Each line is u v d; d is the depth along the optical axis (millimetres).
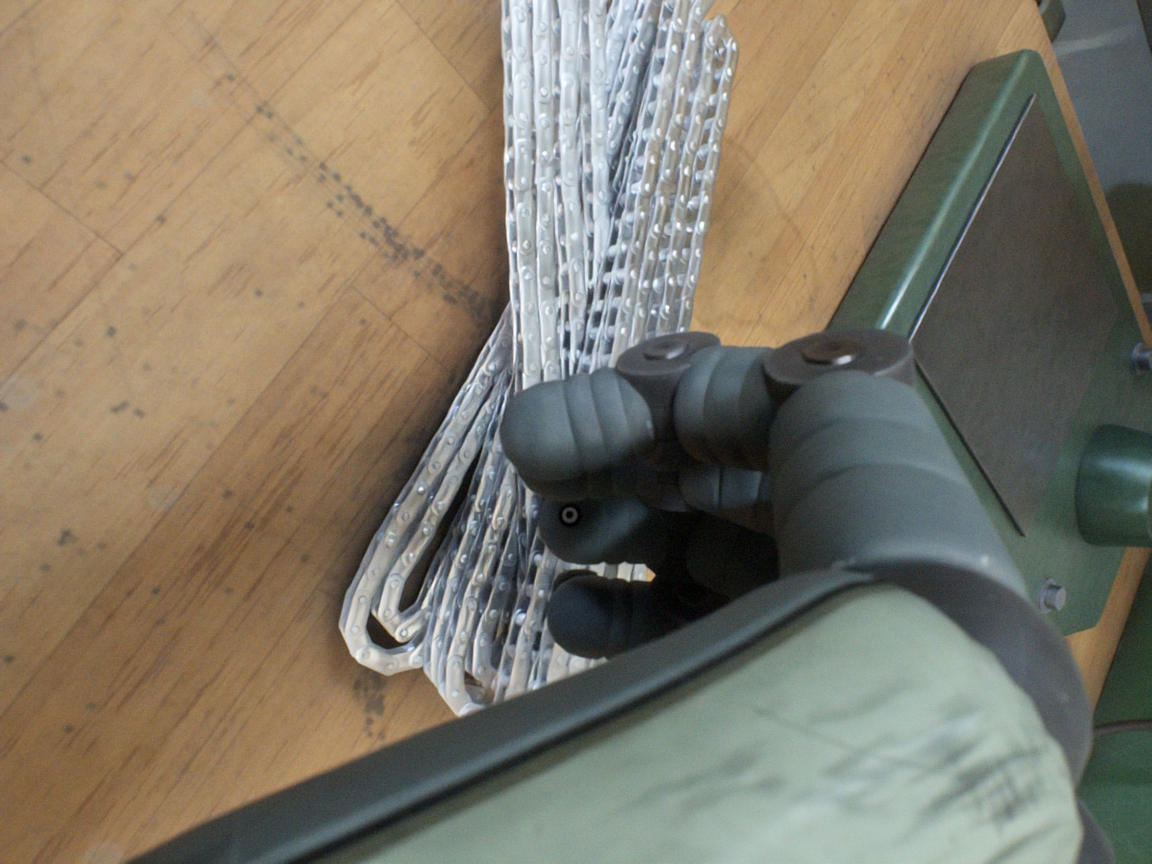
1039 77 343
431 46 202
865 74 312
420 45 200
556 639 121
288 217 185
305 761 200
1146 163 816
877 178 323
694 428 79
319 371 192
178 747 181
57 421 161
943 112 349
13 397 156
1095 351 399
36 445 159
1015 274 340
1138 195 797
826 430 58
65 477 163
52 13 154
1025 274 345
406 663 202
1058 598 389
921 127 339
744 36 270
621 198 208
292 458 191
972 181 317
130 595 172
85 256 161
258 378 184
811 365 70
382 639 209
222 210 176
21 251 155
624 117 213
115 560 170
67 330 160
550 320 198
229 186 176
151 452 172
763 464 76
